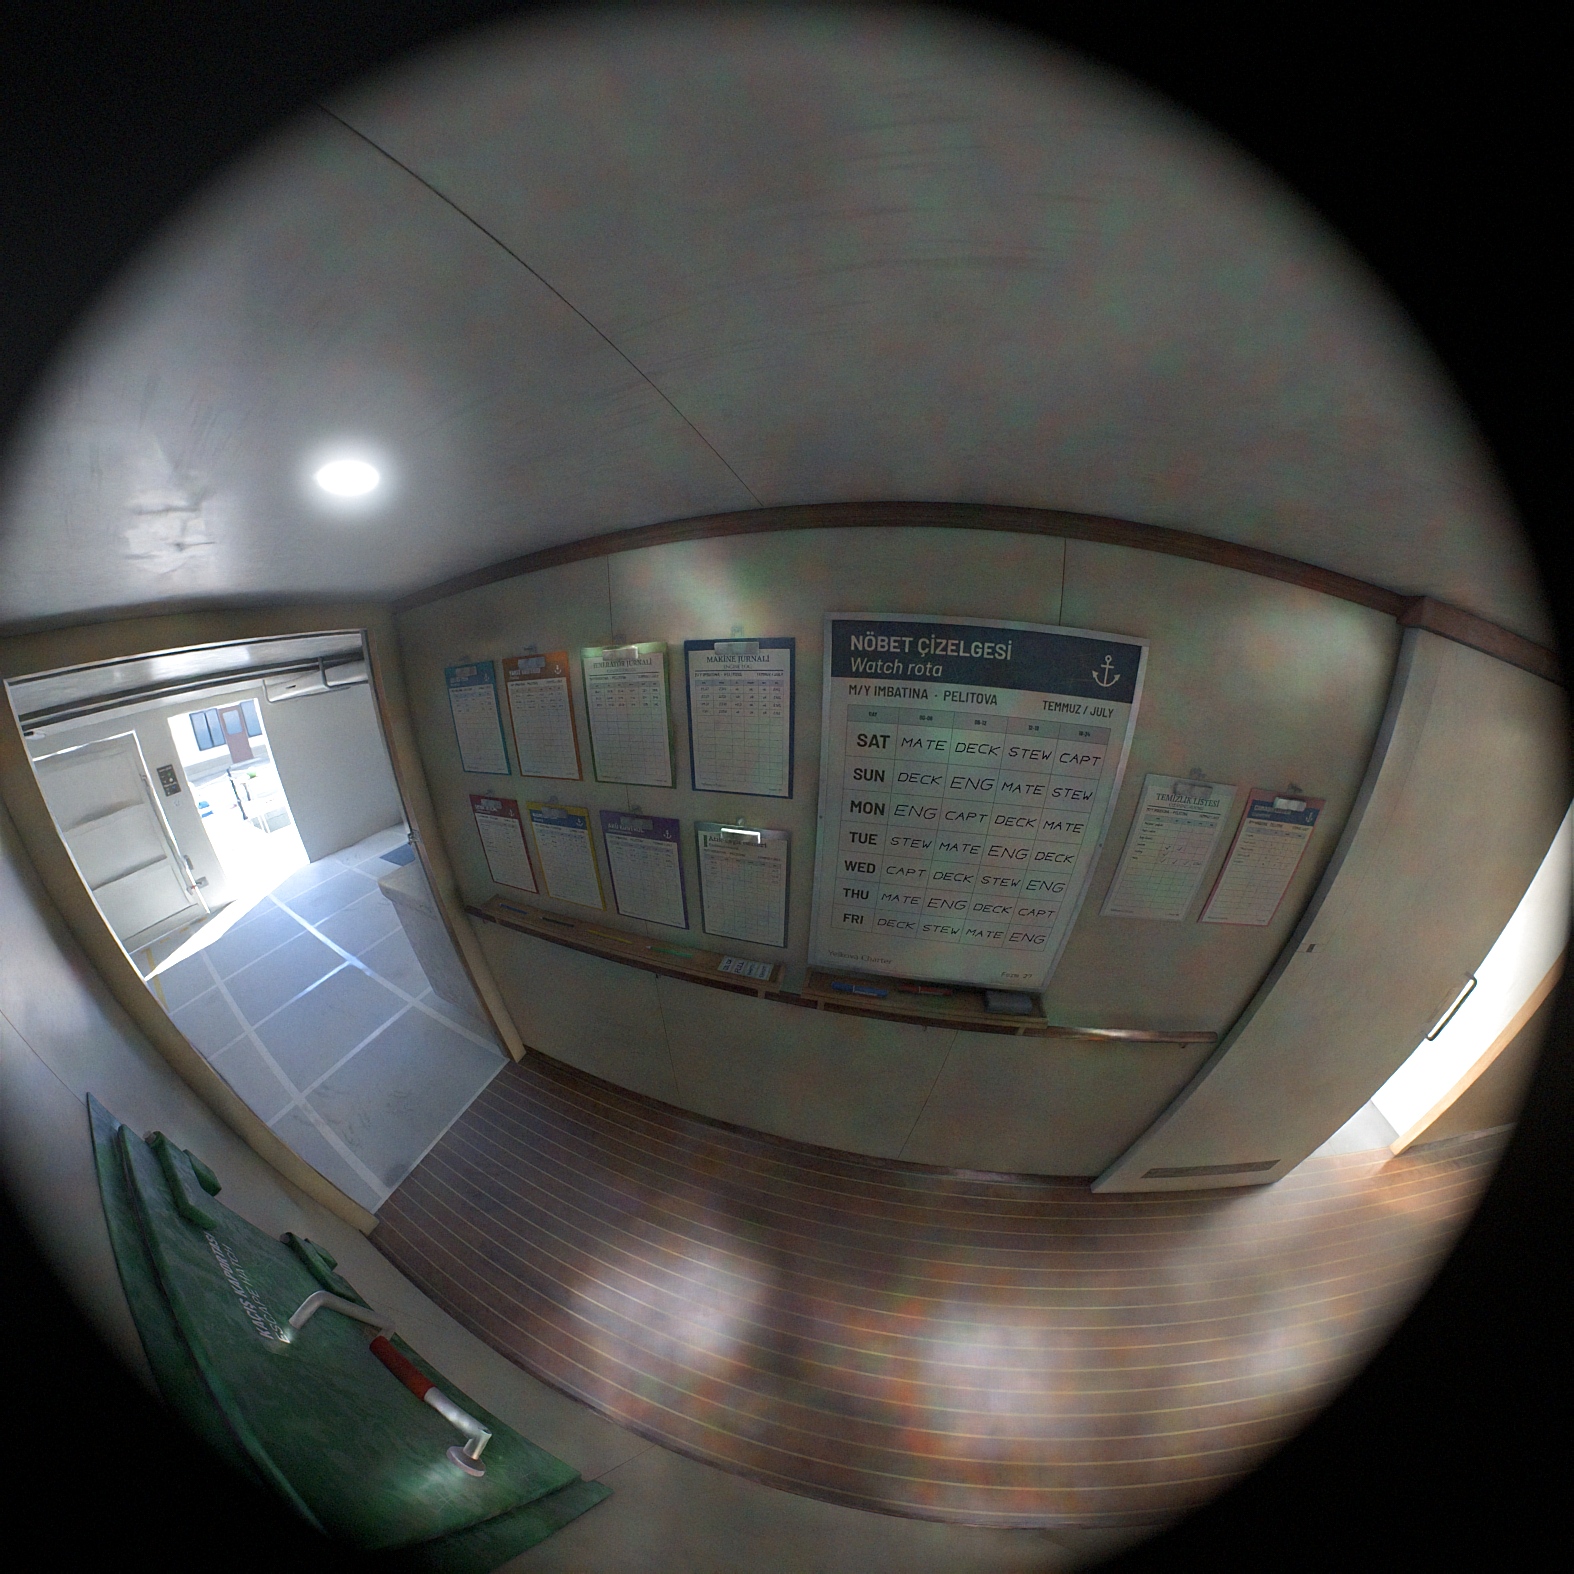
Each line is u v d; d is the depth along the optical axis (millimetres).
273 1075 1318
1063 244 102
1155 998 740
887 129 65
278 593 615
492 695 1003
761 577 712
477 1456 153
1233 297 82
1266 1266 511
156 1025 453
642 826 986
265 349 116
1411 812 349
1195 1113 757
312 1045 1551
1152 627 522
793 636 737
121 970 400
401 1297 557
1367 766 404
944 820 766
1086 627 566
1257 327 91
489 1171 1201
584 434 364
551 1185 1194
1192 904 645
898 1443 464
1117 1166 930
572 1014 1462
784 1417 558
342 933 2481
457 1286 795
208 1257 155
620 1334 757
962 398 285
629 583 789
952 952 862
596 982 1318
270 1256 258
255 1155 581
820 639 724
